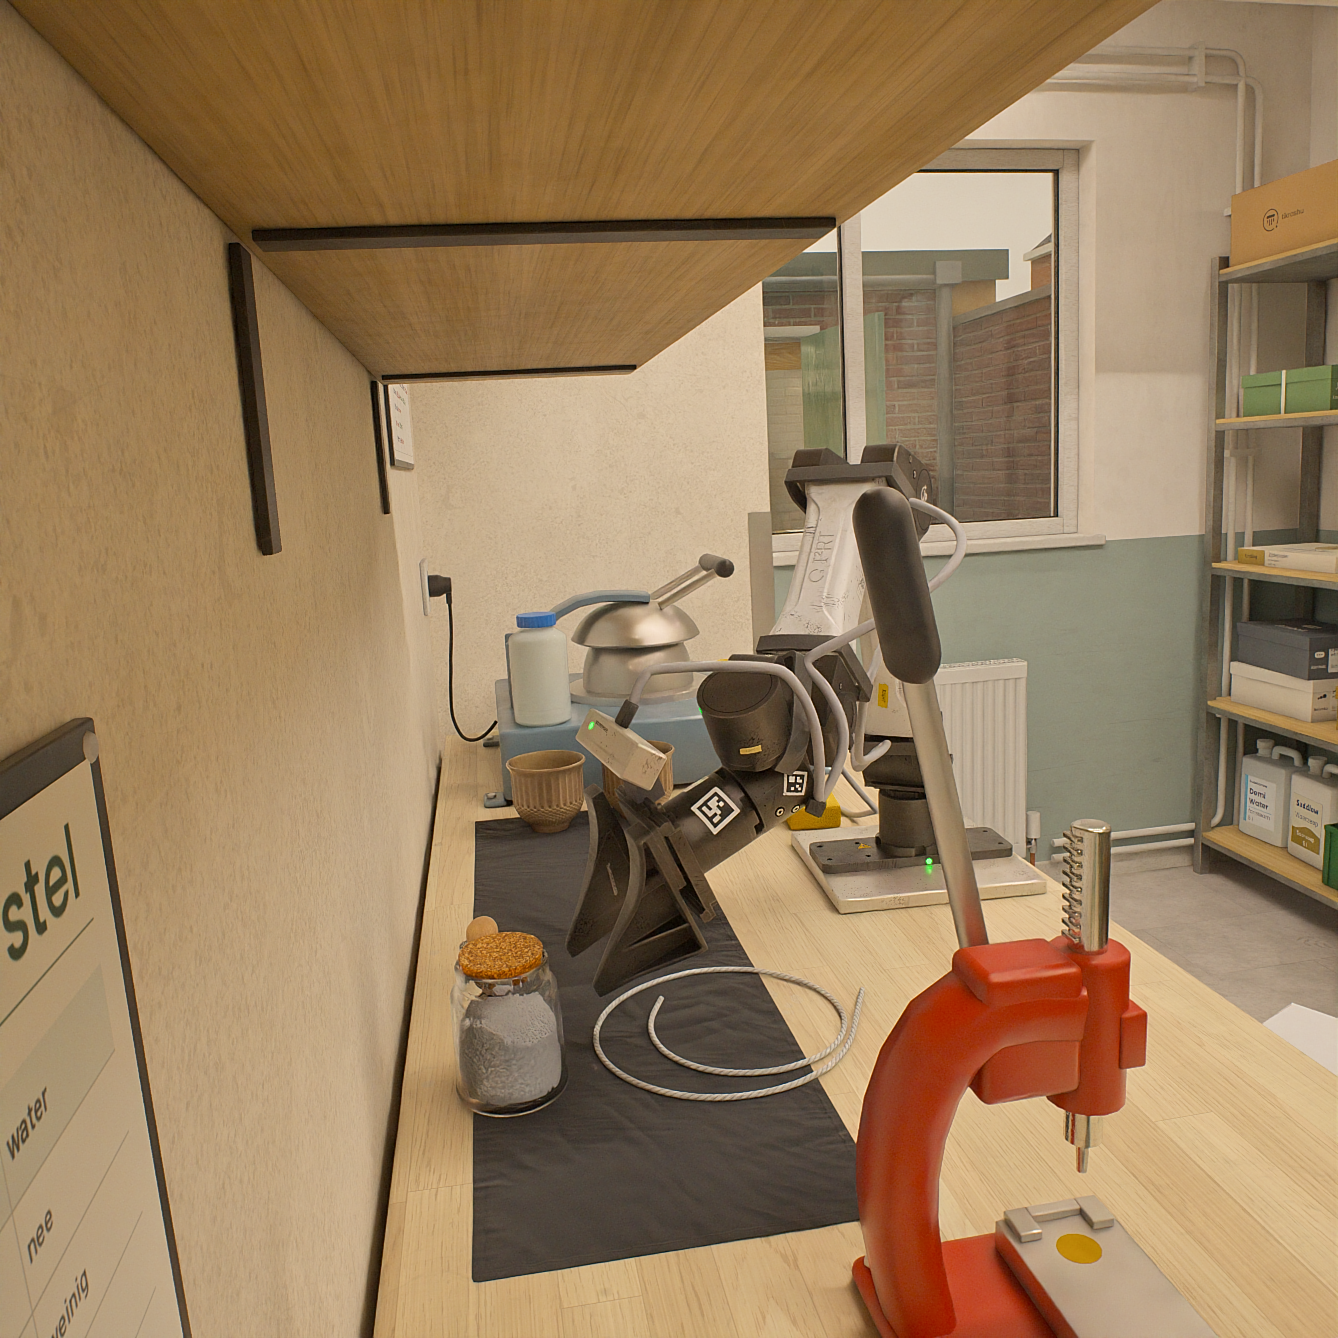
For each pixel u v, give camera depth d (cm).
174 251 38.0
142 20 25.2
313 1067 51.3
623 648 155.7
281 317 59.5
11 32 24.7
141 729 30.6
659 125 35.4
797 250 57.5
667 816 72.7
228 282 46.5
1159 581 333.4
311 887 54.9
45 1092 20.9
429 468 182.1
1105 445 323.2
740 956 95.1
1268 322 325.3
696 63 30.1
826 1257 58.1
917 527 95.5
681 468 188.9
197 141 34.2
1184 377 323.8
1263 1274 54.8
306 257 52.4
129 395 31.8
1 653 22.1
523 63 29.4
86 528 27.5
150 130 32.8
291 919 49.3
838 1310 54.3
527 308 72.1
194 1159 31.9
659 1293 56.2
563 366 111.0
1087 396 323.9
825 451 92.7
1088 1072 49.8
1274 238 290.7
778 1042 80.4
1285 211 286.0
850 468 89.6
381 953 81.3
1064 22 28.3
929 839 110.6
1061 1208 55.7
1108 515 327.0
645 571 190.8
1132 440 324.4
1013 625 327.8
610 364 111.6
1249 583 333.5
